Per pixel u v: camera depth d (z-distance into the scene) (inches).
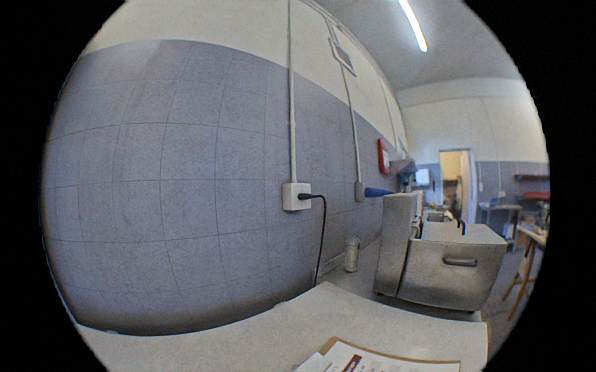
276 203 18.71
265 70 16.94
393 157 58.84
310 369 5.09
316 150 23.48
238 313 14.52
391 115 67.88
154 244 9.45
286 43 19.19
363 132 36.23
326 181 25.01
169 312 8.90
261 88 16.80
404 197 13.05
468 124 51.06
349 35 44.87
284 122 19.39
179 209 11.47
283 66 18.99
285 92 19.40
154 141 9.39
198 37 9.35
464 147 59.39
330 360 5.93
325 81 26.13
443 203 127.07
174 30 6.34
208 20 8.98
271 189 18.25
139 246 8.27
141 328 5.37
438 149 80.34
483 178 46.88
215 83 12.77
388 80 88.43
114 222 6.46
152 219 9.54
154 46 5.62
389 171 48.10
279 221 18.99
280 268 18.98
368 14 30.39
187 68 10.03
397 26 31.06
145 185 9.09
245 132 15.86
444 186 125.42
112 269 5.30
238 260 15.30
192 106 11.55
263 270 17.31
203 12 7.58
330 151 25.89
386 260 14.44
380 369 3.83
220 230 14.18
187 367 3.29
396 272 13.20
